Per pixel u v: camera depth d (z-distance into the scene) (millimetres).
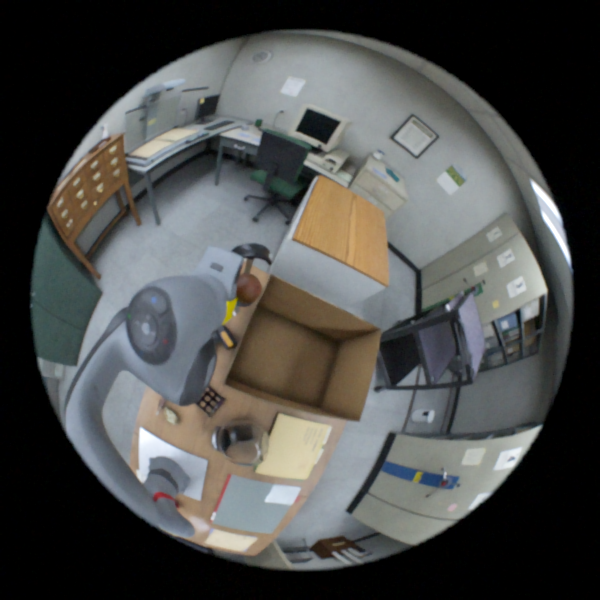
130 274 1122
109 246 1045
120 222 1153
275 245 1775
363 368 551
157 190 1448
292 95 1007
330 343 764
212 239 1548
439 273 2060
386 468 1134
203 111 947
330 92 889
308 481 503
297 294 536
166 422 417
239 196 1833
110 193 608
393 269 2372
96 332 802
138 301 116
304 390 658
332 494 1050
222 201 1728
